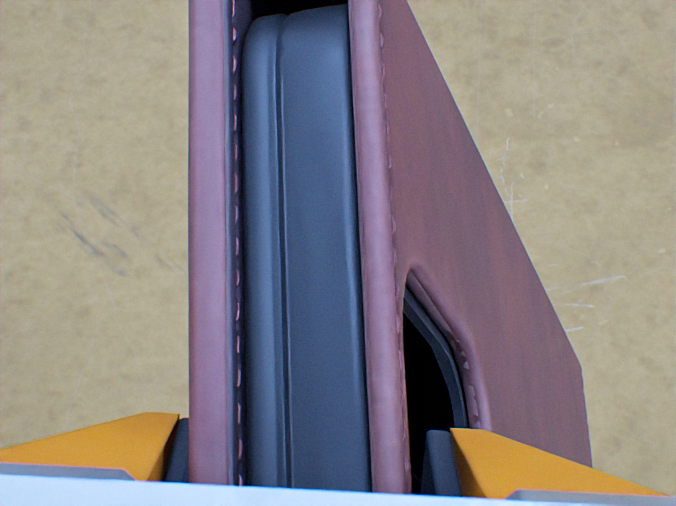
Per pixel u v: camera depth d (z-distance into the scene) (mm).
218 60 124
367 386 110
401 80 130
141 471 104
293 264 118
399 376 111
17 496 70
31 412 385
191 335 115
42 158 416
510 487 105
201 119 122
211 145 121
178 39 434
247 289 118
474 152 168
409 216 124
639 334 400
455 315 140
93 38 433
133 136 420
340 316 115
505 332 172
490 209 175
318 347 114
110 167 416
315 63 124
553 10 443
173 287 401
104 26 435
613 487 107
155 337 395
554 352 222
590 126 427
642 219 415
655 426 390
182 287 401
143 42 433
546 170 420
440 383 192
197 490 72
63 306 398
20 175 414
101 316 397
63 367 391
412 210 126
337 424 112
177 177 415
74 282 401
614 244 411
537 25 441
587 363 396
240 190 123
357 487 109
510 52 436
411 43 138
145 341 395
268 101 124
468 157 163
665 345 399
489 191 176
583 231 413
